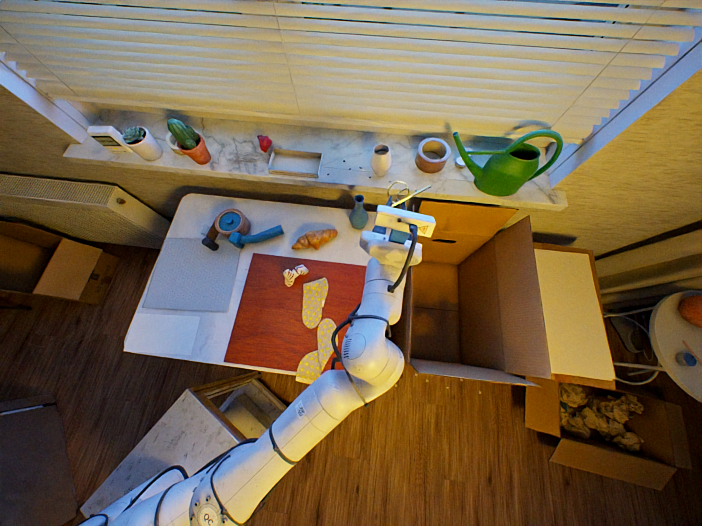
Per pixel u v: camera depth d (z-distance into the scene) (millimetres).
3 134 822
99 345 1417
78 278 1312
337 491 1188
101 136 733
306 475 1209
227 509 325
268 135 822
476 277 985
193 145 713
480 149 795
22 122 756
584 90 528
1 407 1100
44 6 513
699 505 1157
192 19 498
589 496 1172
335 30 484
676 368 887
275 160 788
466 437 1254
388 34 479
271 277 784
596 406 1223
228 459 380
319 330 726
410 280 702
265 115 688
